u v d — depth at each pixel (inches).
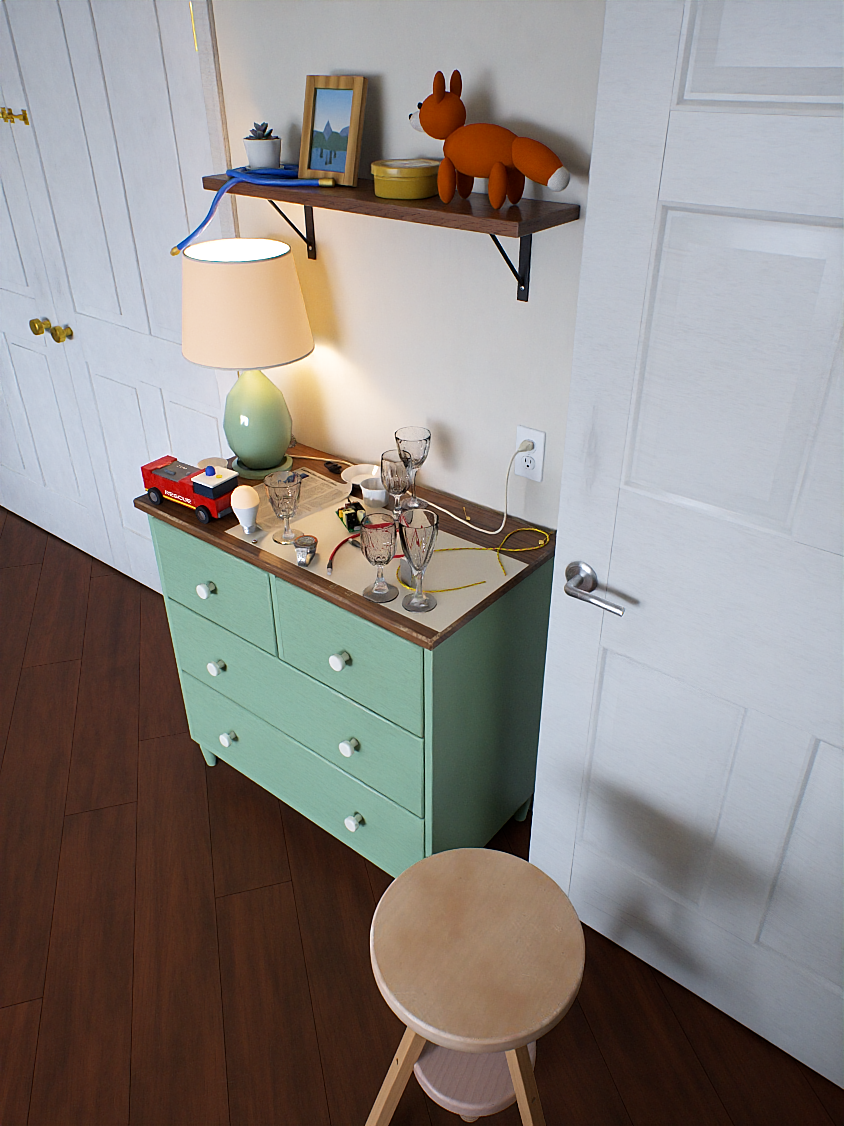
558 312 65.39
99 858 86.81
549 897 56.54
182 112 82.03
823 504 49.43
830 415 47.17
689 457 53.54
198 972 76.37
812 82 41.73
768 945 66.88
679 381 51.88
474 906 55.98
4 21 93.20
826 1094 67.88
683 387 51.88
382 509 77.48
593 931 79.53
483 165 58.37
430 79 64.19
